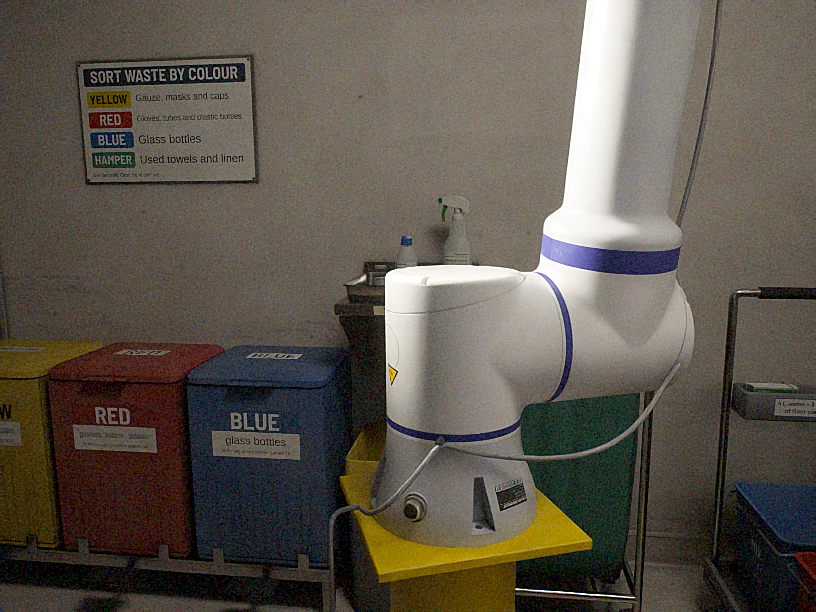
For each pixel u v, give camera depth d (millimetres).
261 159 1975
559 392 728
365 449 1932
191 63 1946
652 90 655
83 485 1780
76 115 2032
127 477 1758
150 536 1778
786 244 1814
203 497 1736
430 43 1853
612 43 656
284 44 1909
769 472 1925
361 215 1962
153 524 1771
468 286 655
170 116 1982
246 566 1748
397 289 688
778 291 1584
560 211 752
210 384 1684
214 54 1942
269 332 2065
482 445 687
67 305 2145
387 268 1961
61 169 2068
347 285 1609
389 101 1896
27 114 2053
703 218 1832
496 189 1896
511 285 679
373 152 1926
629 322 713
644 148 673
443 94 1872
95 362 1761
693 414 1927
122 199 2057
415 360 682
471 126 1876
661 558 2011
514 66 1833
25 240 2126
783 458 1913
